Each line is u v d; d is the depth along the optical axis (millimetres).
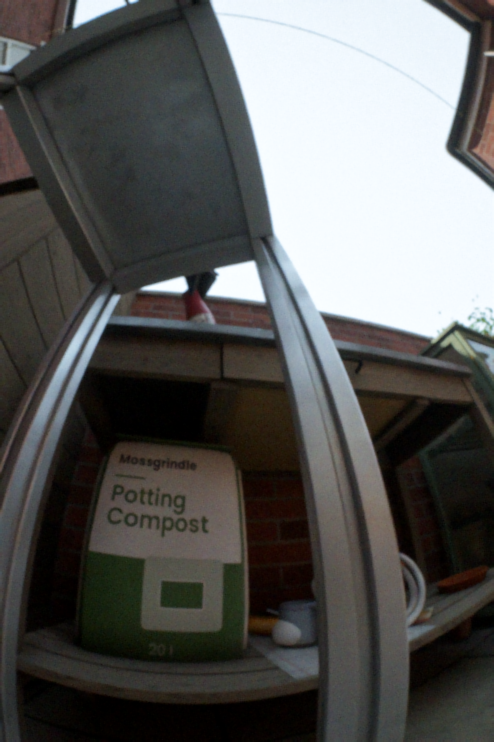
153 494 454
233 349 532
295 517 790
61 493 686
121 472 472
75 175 295
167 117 242
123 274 399
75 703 261
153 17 104
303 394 165
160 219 364
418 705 149
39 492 206
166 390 671
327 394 168
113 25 103
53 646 226
